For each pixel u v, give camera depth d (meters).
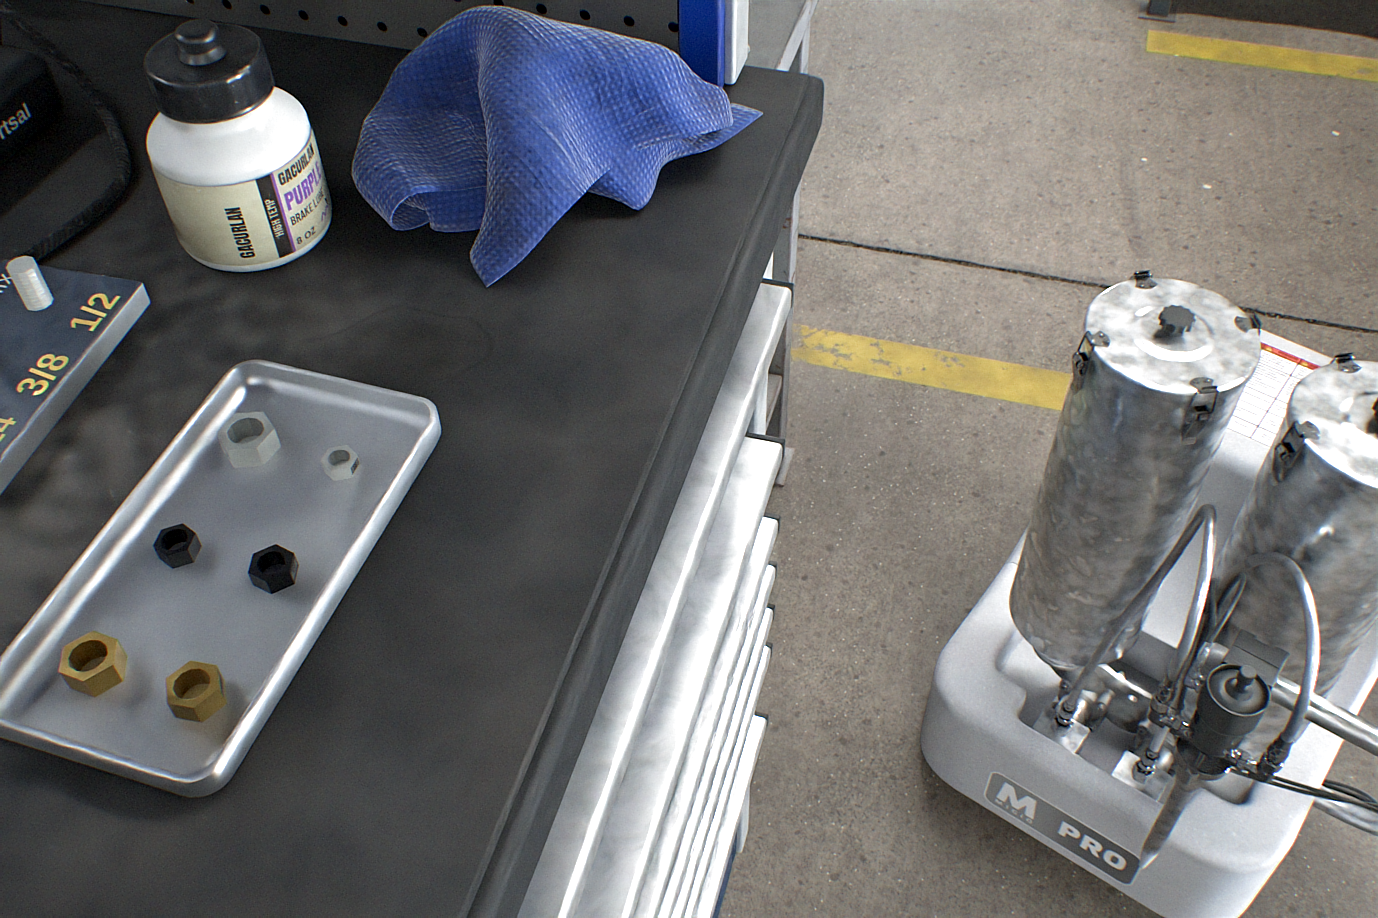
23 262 0.597
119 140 0.711
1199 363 1.190
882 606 1.899
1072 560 1.378
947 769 1.661
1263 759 1.179
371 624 0.505
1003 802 1.624
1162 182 2.554
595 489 0.549
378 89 0.752
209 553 0.525
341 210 0.678
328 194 0.660
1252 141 2.638
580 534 0.533
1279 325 2.278
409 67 0.664
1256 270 2.376
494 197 0.631
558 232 0.663
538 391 0.588
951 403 2.167
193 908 0.431
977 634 1.639
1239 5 2.986
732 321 0.631
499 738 0.471
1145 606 1.433
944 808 1.687
